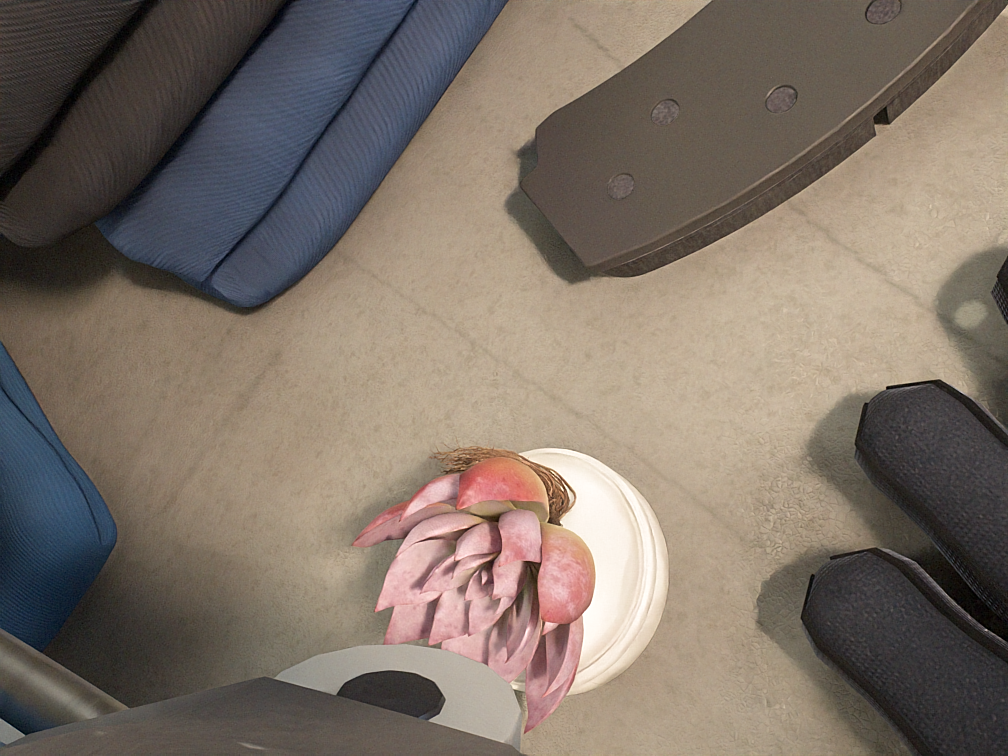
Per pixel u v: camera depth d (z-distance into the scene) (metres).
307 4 0.278
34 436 0.313
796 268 0.245
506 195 0.292
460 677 0.101
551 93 0.297
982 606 0.205
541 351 0.269
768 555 0.226
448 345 0.284
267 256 0.301
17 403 0.340
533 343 0.271
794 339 0.239
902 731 0.186
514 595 0.207
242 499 0.298
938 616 0.189
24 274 0.379
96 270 0.362
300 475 0.292
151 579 0.303
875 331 0.231
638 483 0.245
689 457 0.241
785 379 0.237
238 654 0.281
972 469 0.193
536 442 0.261
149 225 0.290
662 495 0.241
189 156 0.284
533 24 0.309
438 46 0.296
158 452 0.320
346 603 0.271
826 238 0.244
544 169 0.267
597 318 0.265
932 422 0.199
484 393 0.273
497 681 0.101
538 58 0.303
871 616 0.192
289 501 0.290
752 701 0.217
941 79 0.245
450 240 0.296
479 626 0.216
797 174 0.243
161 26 0.257
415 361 0.287
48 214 0.262
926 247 0.233
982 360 0.220
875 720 0.207
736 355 0.244
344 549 0.276
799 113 0.239
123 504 0.319
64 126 0.259
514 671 0.218
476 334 0.281
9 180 0.262
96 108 0.257
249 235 0.302
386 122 0.296
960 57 0.245
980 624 0.192
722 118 0.248
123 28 0.255
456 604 0.225
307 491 0.289
